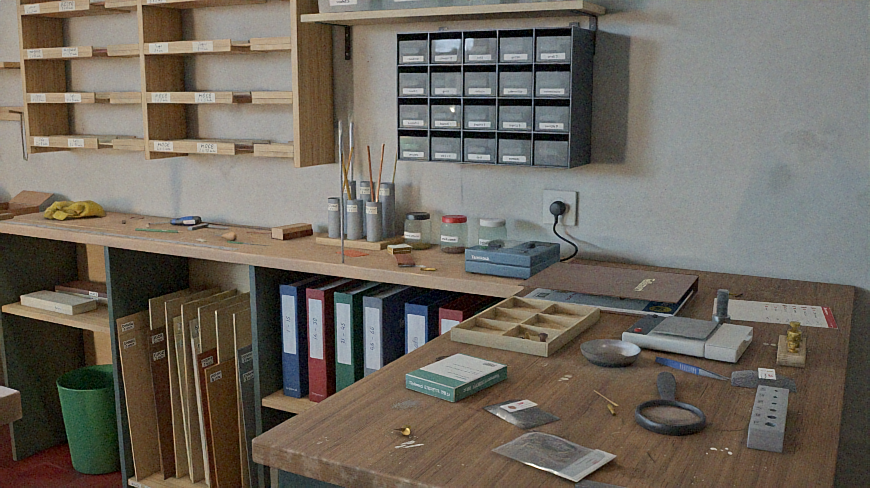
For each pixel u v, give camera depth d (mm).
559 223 1998
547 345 1253
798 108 1713
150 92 2367
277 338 2176
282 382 2211
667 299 1459
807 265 1753
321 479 917
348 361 2041
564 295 1597
